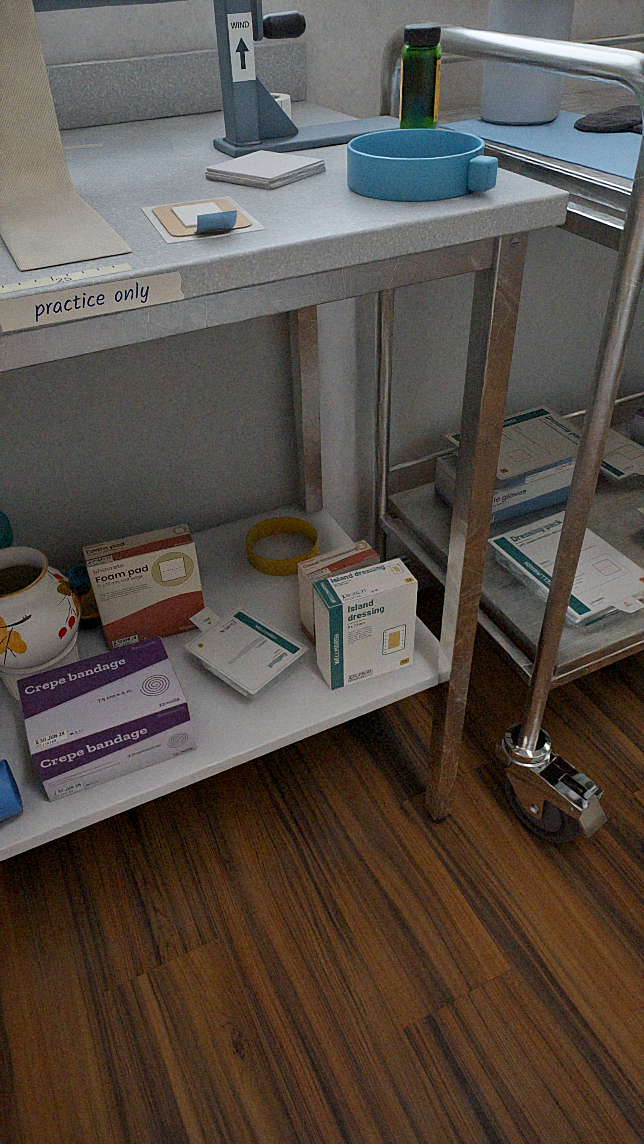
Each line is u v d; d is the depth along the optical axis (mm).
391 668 1007
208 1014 987
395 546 1501
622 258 683
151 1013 990
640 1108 895
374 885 1111
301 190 647
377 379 1168
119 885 1123
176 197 642
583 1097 905
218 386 1146
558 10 830
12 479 1088
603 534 1225
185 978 1021
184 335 1079
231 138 750
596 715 1331
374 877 1120
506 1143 874
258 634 1018
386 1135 883
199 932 1067
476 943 1044
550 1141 874
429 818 1186
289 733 939
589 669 1053
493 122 910
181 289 528
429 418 1357
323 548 1211
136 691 885
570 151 799
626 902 1080
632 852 1137
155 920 1082
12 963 1043
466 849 1149
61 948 1056
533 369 1399
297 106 932
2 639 889
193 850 1161
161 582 1013
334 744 1301
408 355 1263
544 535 1170
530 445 1241
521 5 827
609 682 1386
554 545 1151
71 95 851
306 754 1288
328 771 1261
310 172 680
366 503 1405
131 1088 927
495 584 1143
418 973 1017
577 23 1073
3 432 1045
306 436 1194
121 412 1103
